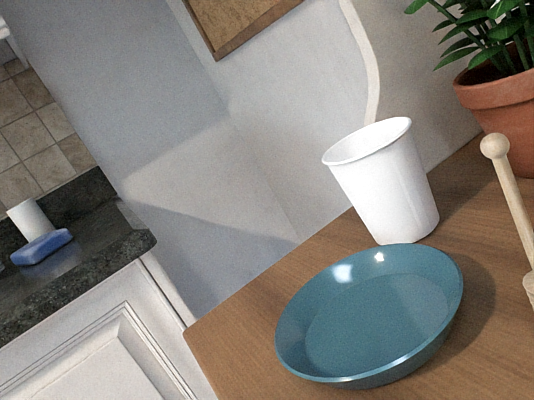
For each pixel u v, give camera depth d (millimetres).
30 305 660
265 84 1092
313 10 769
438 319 270
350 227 454
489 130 365
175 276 1405
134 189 1337
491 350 237
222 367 345
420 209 357
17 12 1184
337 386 252
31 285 735
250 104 1245
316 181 1168
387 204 353
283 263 457
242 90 1236
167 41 1345
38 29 1206
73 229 1092
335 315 324
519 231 220
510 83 317
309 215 1355
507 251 302
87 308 720
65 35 1233
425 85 468
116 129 1304
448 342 256
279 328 314
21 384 696
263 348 341
